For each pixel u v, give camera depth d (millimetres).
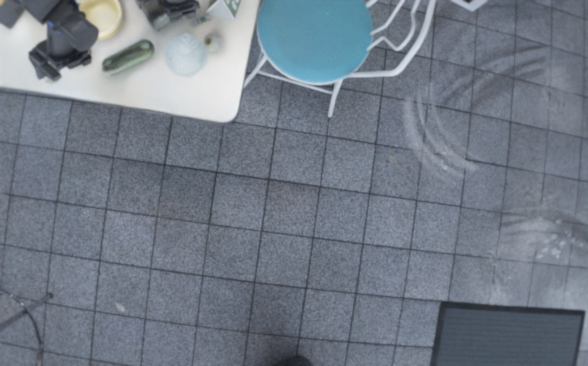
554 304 2301
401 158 2214
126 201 2061
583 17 2371
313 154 2165
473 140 2261
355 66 1734
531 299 2283
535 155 2303
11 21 1291
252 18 1390
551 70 2331
